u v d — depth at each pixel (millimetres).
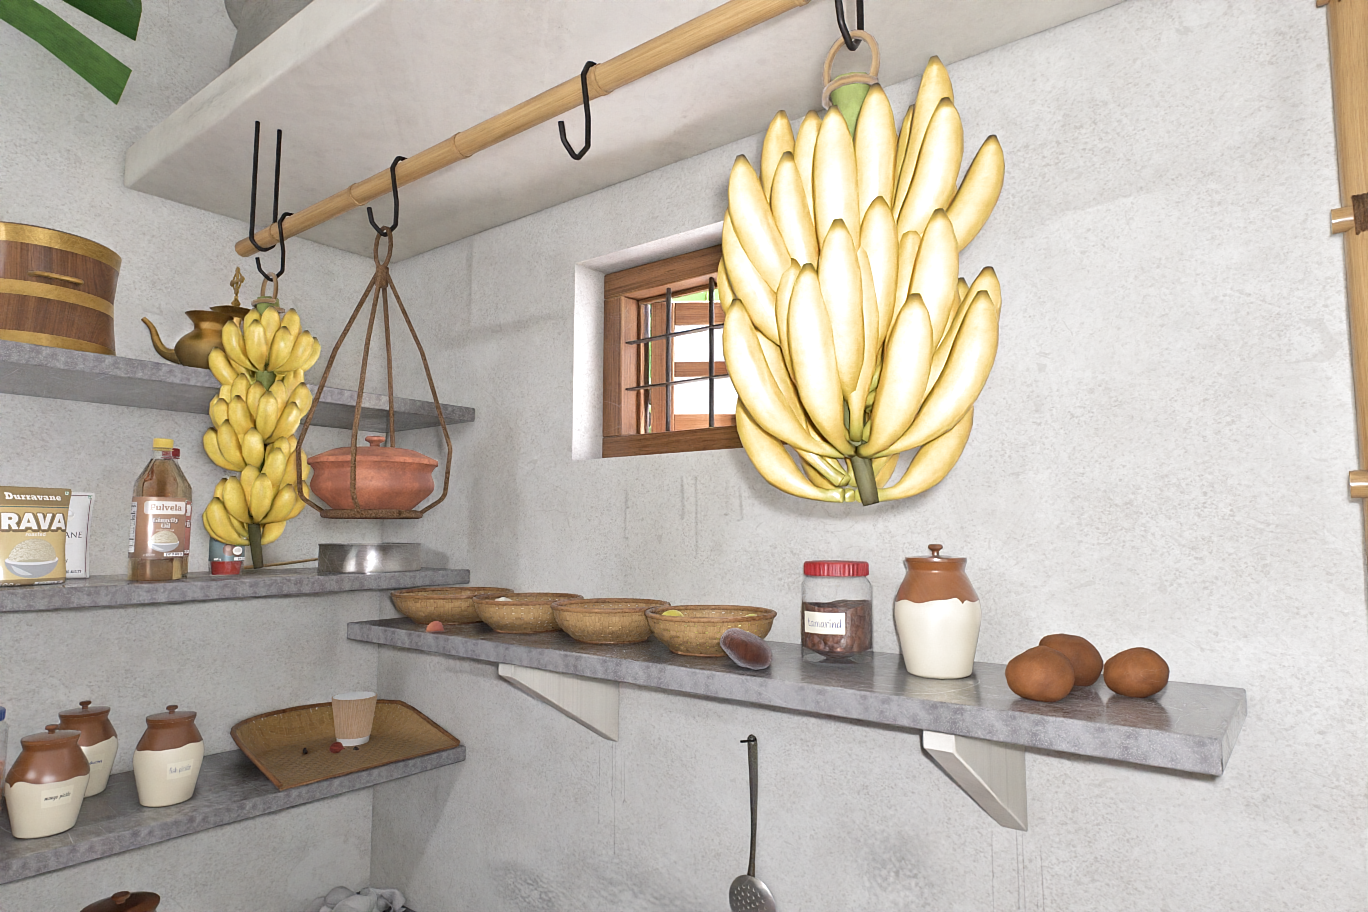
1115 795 1093
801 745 1390
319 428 2111
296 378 1387
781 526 1447
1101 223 1157
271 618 1988
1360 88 879
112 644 1726
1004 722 883
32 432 1638
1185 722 830
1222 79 1079
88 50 1675
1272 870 983
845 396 648
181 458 1851
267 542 1377
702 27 850
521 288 1944
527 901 1775
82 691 1680
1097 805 1105
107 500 1733
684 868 1522
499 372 1972
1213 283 1067
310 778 1676
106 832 1381
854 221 603
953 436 700
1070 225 1183
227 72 1475
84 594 1363
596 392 1865
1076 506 1150
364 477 1064
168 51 1877
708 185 1610
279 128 1522
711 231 1638
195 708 1844
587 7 1169
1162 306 1102
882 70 1328
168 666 1806
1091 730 830
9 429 1610
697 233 1649
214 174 1720
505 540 1911
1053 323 1188
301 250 2100
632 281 1843
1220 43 1083
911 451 1308
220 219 1947
